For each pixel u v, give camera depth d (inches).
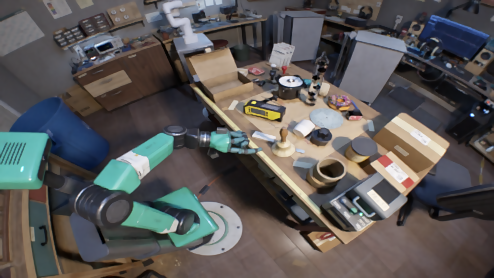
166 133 19.93
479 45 39.32
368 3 70.13
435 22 47.59
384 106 75.10
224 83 38.12
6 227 17.22
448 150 56.62
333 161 21.46
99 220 10.30
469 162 51.57
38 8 42.95
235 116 31.62
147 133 73.98
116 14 60.22
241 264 40.77
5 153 8.96
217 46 85.29
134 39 76.11
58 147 44.42
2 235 16.00
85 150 56.43
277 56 39.49
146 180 59.62
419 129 22.22
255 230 47.14
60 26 54.07
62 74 71.50
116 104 81.65
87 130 58.37
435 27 48.93
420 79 76.53
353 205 17.18
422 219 42.15
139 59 69.92
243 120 30.88
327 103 32.30
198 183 58.09
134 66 71.36
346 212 16.78
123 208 12.50
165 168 62.45
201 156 64.86
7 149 9.23
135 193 56.47
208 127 73.55
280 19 76.67
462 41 43.70
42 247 19.66
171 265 40.84
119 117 82.52
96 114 86.24
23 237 17.30
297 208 40.36
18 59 52.83
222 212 49.60
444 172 34.59
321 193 21.82
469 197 18.85
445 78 50.86
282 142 24.25
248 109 30.11
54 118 43.13
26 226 19.15
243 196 54.33
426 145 20.37
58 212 38.93
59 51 62.31
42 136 11.63
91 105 83.52
